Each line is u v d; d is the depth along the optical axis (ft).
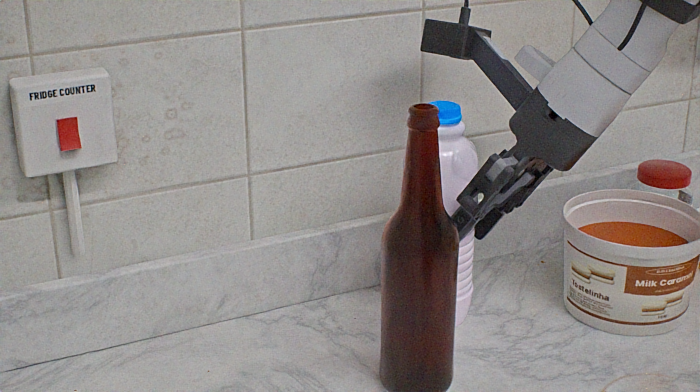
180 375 2.991
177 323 3.214
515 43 3.502
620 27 2.733
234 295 3.274
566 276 3.312
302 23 3.106
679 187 3.527
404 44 3.299
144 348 3.138
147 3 2.861
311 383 2.949
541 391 2.897
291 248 3.308
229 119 3.112
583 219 3.448
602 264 3.108
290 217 3.341
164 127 3.023
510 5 3.434
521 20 3.478
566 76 2.822
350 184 3.402
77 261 3.050
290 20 3.084
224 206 3.214
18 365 3.012
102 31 2.831
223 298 3.259
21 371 3.008
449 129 2.981
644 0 2.645
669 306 3.141
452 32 2.995
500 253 3.736
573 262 3.222
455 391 2.903
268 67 3.108
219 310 3.268
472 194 2.965
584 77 2.792
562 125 2.836
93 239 3.048
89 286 3.027
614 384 2.925
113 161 2.875
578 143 2.865
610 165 3.923
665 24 2.671
